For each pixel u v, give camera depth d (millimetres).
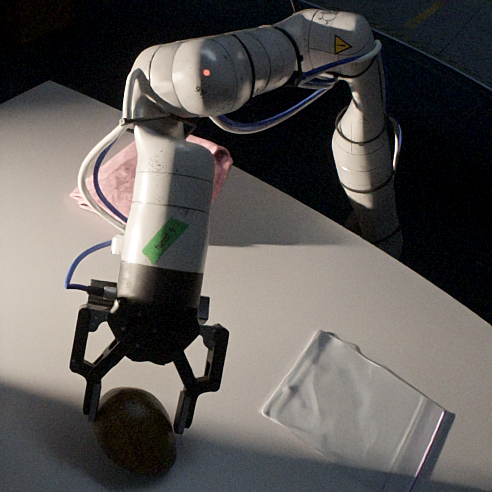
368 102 624
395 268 689
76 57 2655
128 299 486
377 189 741
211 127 2173
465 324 615
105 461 561
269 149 2057
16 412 607
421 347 603
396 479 502
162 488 535
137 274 476
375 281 678
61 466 562
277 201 792
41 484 551
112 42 2752
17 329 679
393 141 2074
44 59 2664
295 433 556
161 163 460
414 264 1619
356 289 672
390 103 2284
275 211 778
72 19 2897
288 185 1909
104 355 510
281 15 2987
